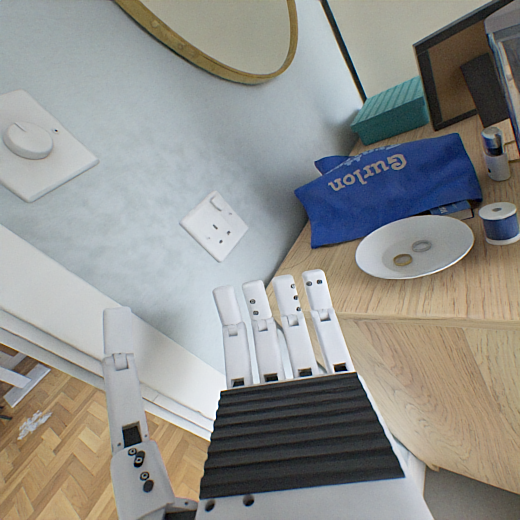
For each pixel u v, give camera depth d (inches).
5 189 9.80
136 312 12.54
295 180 22.39
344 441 4.59
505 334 10.54
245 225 17.46
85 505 55.68
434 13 26.32
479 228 12.78
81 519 53.75
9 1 10.43
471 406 16.54
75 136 11.51
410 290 12.05
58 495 61.00
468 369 13.49
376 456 4.26
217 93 17.38
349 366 6.65
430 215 13.78
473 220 13.33
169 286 13.79
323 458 4.39
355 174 17.78
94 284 11.46
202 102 16.45
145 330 12.05
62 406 87.21
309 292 7.48
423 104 23.14
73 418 79.60
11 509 64.70
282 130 21.86
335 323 7.31
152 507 4.30
